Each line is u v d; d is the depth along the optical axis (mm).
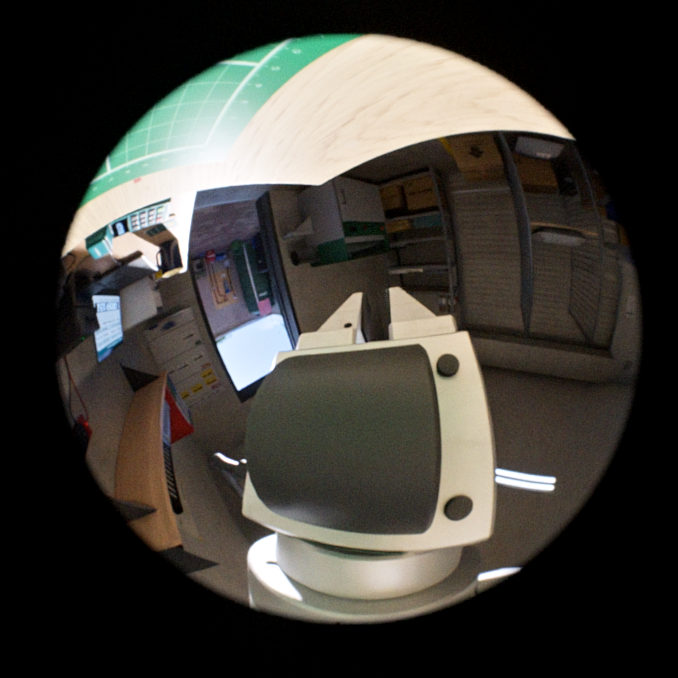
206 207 1466
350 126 66
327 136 74
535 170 630
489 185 1442
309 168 113
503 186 1326
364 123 64
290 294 2168
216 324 4430
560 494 391
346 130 70
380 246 2344
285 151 81
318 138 74
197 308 1446
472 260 2055
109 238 102
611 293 652
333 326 89
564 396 1221
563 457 670
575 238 499
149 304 568
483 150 804
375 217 2067
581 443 607
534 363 1656
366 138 81
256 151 70
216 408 1627
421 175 1683
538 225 711
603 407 627
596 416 651
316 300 2450
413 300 88
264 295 4607
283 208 1914
